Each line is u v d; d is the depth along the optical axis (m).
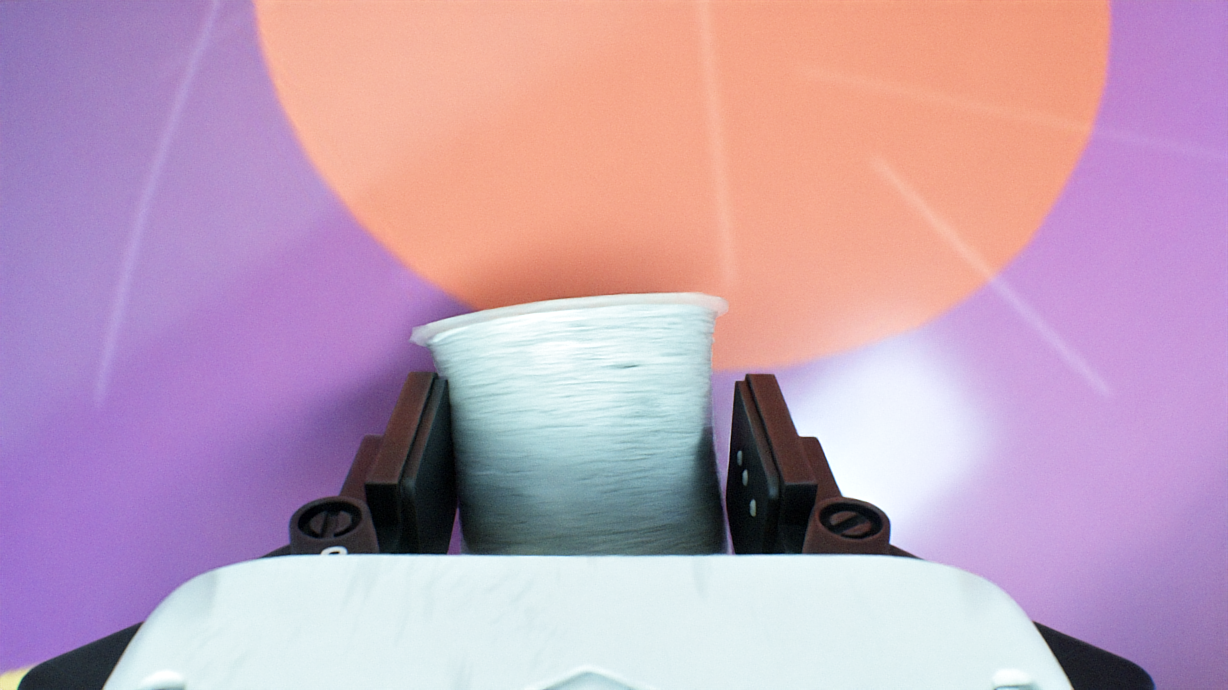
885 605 0.092
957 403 0.216
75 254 0.209
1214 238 0.224
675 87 0.221
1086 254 0.222
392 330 0.211
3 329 0.207
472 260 0.214
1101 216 0.223
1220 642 0.213
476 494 0.167
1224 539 0.216
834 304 0.217
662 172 0.218
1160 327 0.221
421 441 0.146
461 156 0.216
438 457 0.157
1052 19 0.228
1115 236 0.223
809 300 0.217
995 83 0.225
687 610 0.091
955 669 0.083
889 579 0.096
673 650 0.085
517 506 0.158
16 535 0.202
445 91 0.218
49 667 0.107
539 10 0.221
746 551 0.155
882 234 0.219
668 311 0.162
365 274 0.212
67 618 0.200
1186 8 0.231
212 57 0.216
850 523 0.131
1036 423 0.217
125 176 0.212
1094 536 0.215
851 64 0.224
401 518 0.135
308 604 0.090
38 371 0.206
